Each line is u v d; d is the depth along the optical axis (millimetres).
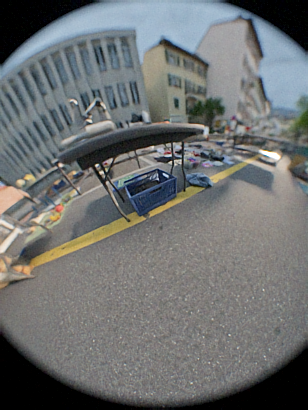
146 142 335
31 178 1215
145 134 283
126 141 290
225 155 1810
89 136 200
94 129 189
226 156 1744
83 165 251
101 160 283
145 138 320
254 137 1930
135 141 309
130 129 241
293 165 829
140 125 250
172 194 749
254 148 1860
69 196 1150
